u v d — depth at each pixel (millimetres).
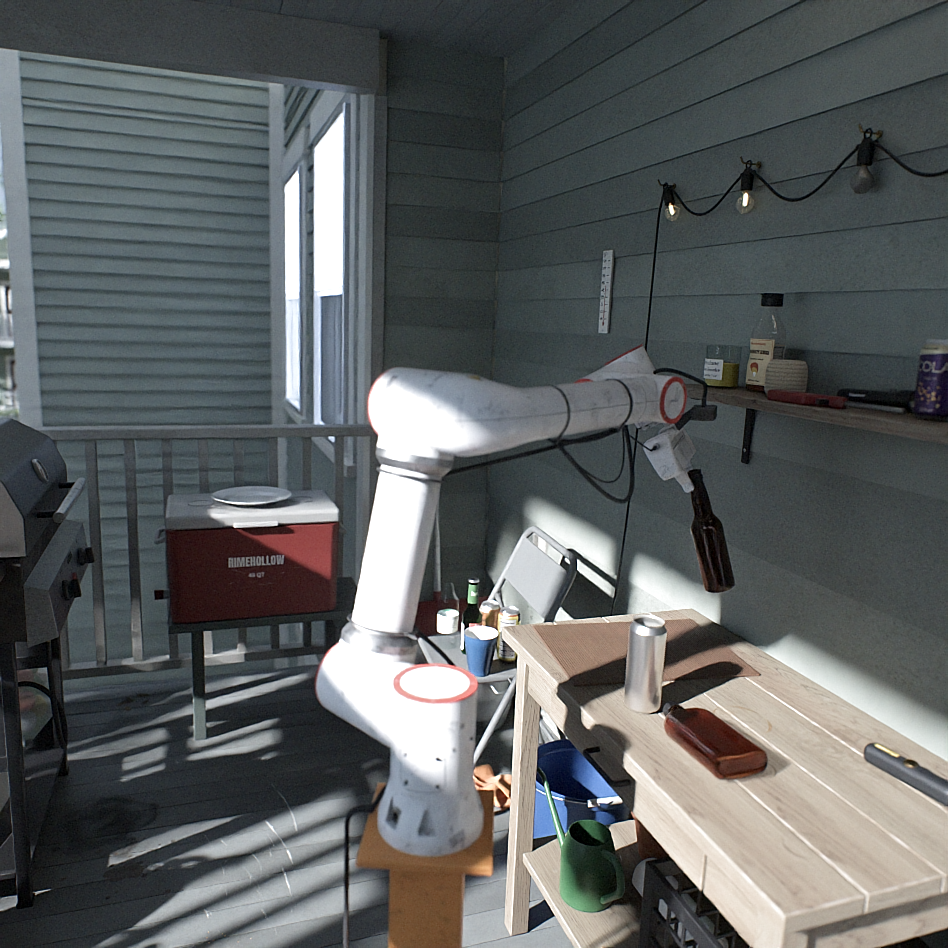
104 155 5363
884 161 1437
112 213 5439
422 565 1178
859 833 1119
